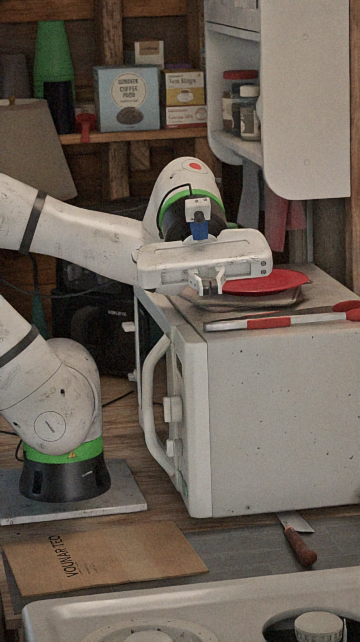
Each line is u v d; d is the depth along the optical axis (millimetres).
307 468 2482
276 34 2698
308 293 2692
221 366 2415
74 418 2371
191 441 2442
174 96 3446
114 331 3294
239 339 2412
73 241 2497
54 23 3497
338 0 2705
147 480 2697
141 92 3424
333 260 3244
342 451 2487
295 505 2493
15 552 2386
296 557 2340
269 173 2753
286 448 2467
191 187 2336
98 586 2254
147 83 3422
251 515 2518
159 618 2106
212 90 3176
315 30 2710
